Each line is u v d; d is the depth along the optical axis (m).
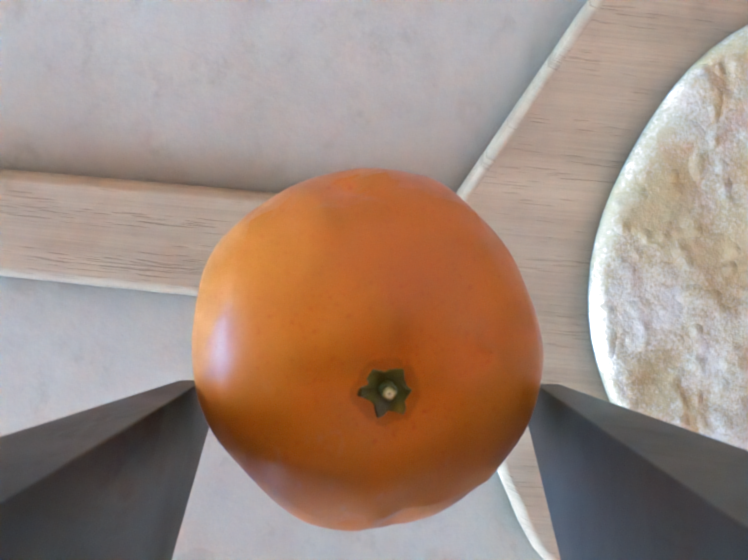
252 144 0.188
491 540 0.202
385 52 0.185
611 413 0.096
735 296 0.175
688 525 0.061
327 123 0.187
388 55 0.185
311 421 0.093
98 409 0.094
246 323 0.094
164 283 0.182
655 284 0.173
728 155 0.169
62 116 0.187
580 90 0.175
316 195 0.101
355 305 0.092
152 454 0.094
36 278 0.185
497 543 0.202
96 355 0.196
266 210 0.102
